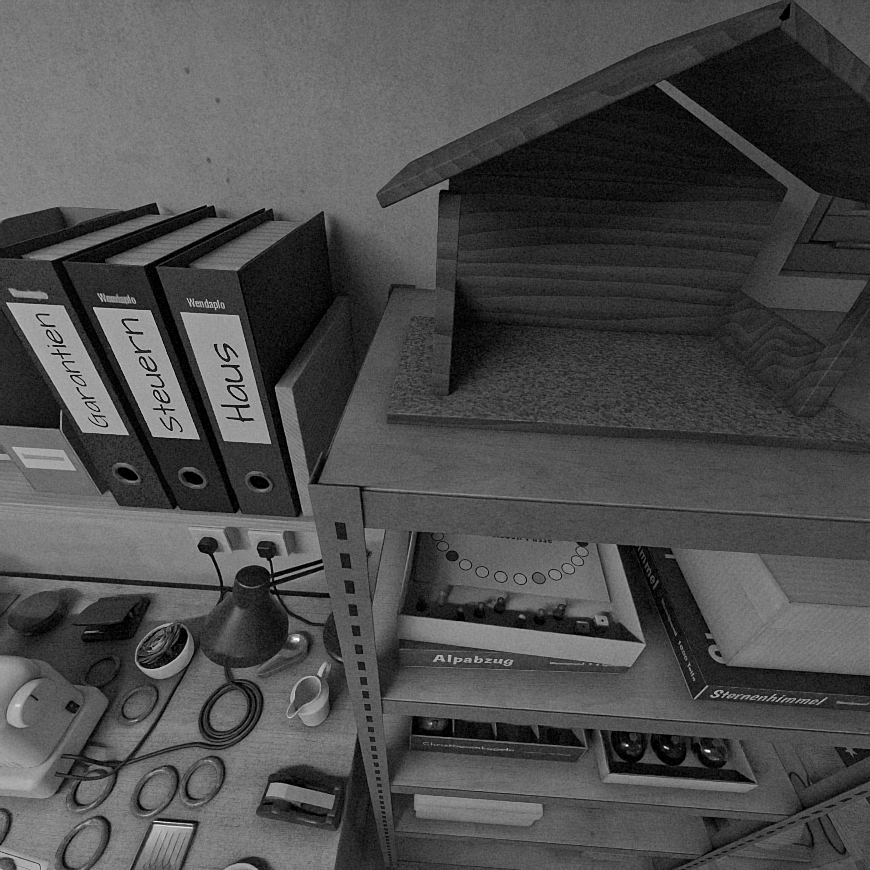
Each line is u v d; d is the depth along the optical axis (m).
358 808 1.165
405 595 0.561
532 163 0.421
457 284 0.497
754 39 0.242
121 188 0.601
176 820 0.767
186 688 0.940
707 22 0.470
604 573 0.619
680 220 0.445
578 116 0.243
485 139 0.266
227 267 0.412
